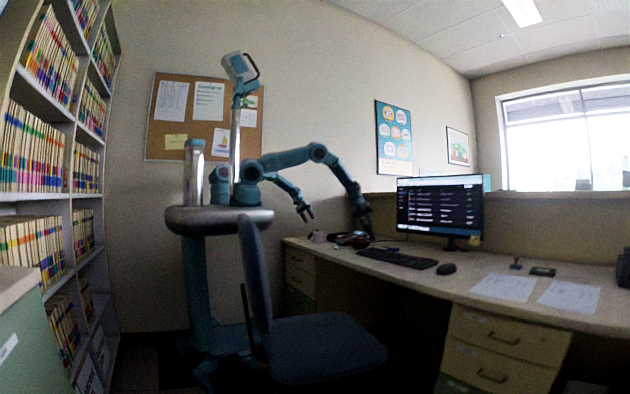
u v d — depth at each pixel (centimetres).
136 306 137.3
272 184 188.6
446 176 122.3
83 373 59.6
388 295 184.8
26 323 23.1
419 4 204.4
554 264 81.0
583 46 165.5
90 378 64.1
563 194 77.4
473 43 254.0
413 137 269.7
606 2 76.1
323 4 212.8
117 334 126.1
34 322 26.2
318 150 118.5
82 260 89.5
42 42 38.0
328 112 213.5
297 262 172.5
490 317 61.3
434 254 128.7
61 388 26.5
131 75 135.8
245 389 112.5
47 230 57.6
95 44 82.9
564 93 236.3
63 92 62.6
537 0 138.6
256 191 114.9
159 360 124.6
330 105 214.6
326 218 211.7
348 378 125.0
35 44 34.7
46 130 54.4
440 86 306.1
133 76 136.6
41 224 53.8
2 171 31.0
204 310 111.2
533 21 165.7
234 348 115.5
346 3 217.7
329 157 122.7
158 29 142.0
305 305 162.7
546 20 160.0
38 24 32.7
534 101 356.8
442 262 111.4
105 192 130.4
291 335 95.2
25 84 36.3
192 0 152.3
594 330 30.3
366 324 174.1
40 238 52.3
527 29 190.0
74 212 86.3
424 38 266.6
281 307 190.9
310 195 204.4
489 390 54.6
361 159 230.8
